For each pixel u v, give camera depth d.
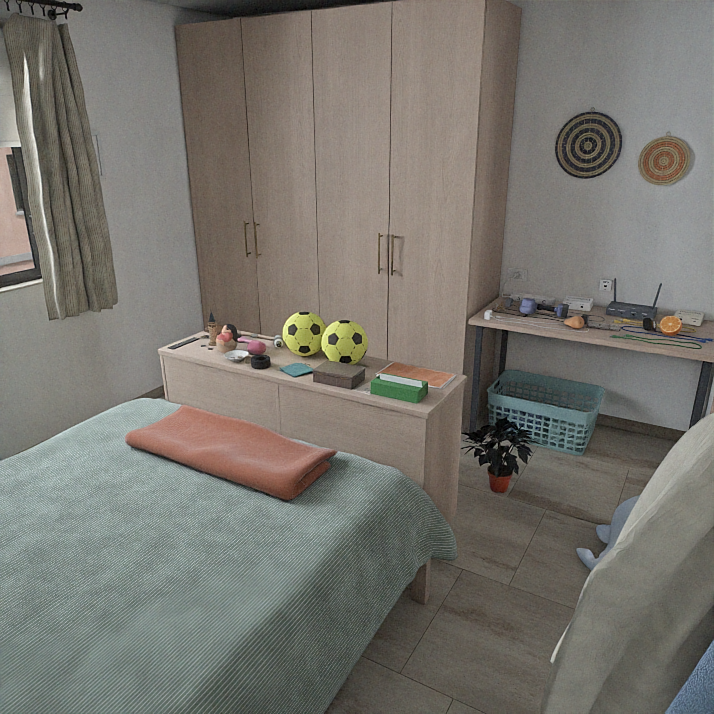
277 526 1.920
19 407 3.331
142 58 3.618
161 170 3.884
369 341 3.745
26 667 1.438
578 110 3.297
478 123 3.025
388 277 3.547
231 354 2.782
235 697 1.405
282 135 3.600
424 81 3.085
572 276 3.583
